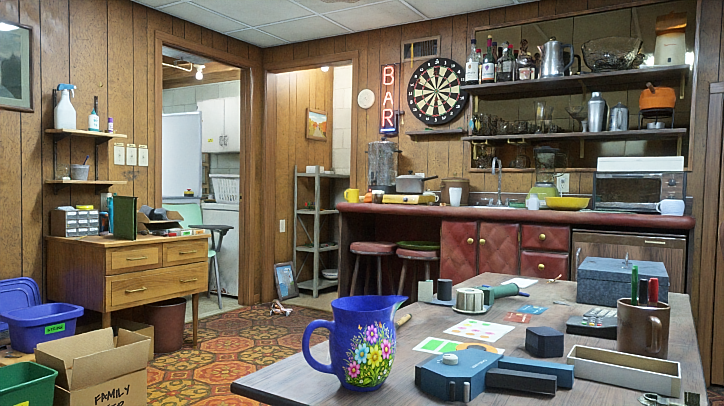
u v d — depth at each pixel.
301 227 4.848
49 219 2.881
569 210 2.632
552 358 0.880
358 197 3.333
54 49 2.871
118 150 3.213
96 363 2.077
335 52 3.912
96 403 2.100
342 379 0.718
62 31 2.905
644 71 2.603
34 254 2.821
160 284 2.844
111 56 3.157
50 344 2.215
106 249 2.568
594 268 1.319
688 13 2.710
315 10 3.360
